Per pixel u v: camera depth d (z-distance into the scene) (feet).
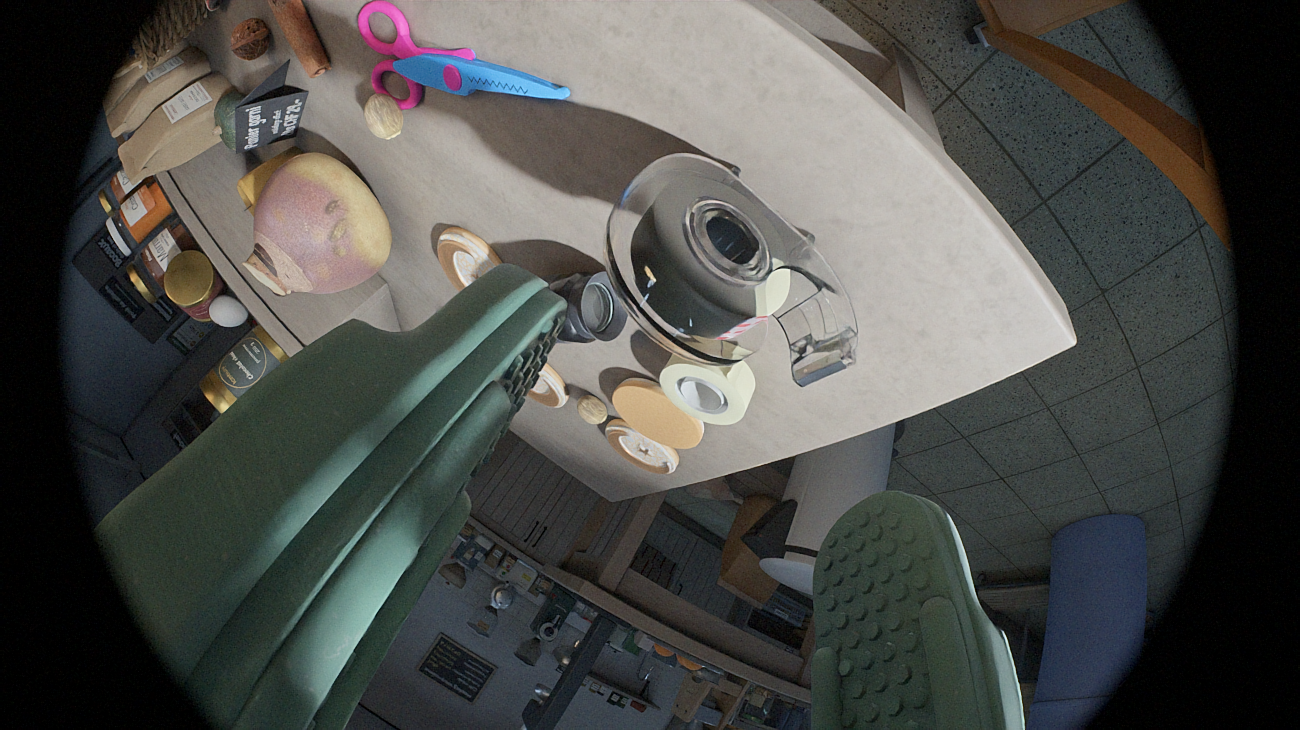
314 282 0.839
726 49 0.392
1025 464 3.408
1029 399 2.936
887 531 0.194
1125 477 2.660
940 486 4.360
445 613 7.866
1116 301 1.969
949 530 0.170
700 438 0.950
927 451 4.080
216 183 1.215
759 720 3.039
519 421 1.736
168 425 5.931
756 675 3.049
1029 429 3.124
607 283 0.740
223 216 1.188
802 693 3.087
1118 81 0.456
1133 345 2.024
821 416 0.741
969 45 1.667
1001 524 4.228
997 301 0.420
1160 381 1.963
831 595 0.201
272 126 0.859
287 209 0.729
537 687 3.145
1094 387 2.450
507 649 8.007
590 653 3.164
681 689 4.035
